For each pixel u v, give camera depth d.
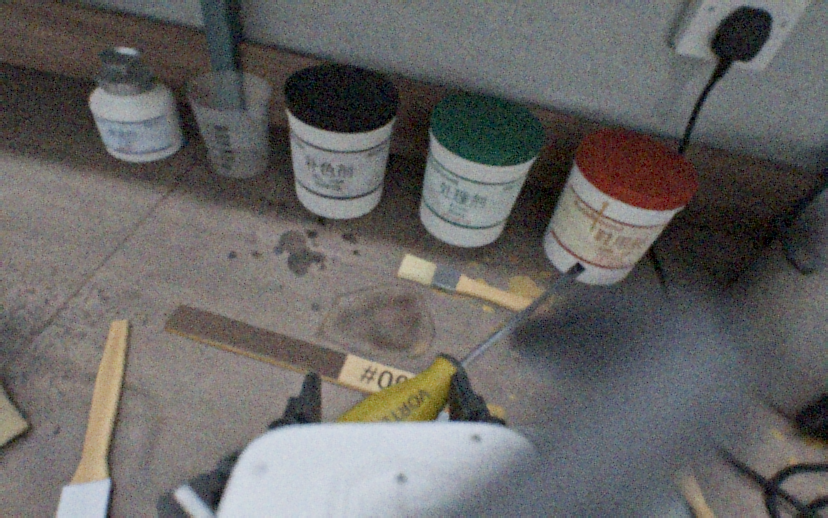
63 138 0.541
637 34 0.484
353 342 0.408
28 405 0.336
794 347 0.385
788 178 0.526
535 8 0.486
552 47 0.509
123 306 0.401
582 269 0.303
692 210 0.579
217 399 0.358
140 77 0.492
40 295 0.398
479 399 0.224
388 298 0.446
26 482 0.304
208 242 0.463
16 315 0.382
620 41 0.492
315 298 0.435
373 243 0.493
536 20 0.494
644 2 0.463
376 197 0.521
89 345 0.373
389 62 0.557
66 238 0.443
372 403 0.227
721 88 0.504
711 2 0.424
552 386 0.405
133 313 0.398
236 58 0.548
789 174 0.523
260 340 0.388
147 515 0.300
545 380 0.409
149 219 0.474
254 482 0.136
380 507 0.127
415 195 0.557
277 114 0.602
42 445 0.320
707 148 0.524
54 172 0.501
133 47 0.576
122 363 0.360
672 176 0.429
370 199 0.511
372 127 0.433
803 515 0.359
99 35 0.573
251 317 0.411
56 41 0.591
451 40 0.525
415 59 0.549
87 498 0.294
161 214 0.480
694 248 0.561
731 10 0.425
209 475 0.169
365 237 0.498
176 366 0.371
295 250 0.472
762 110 0.511
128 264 0.432
